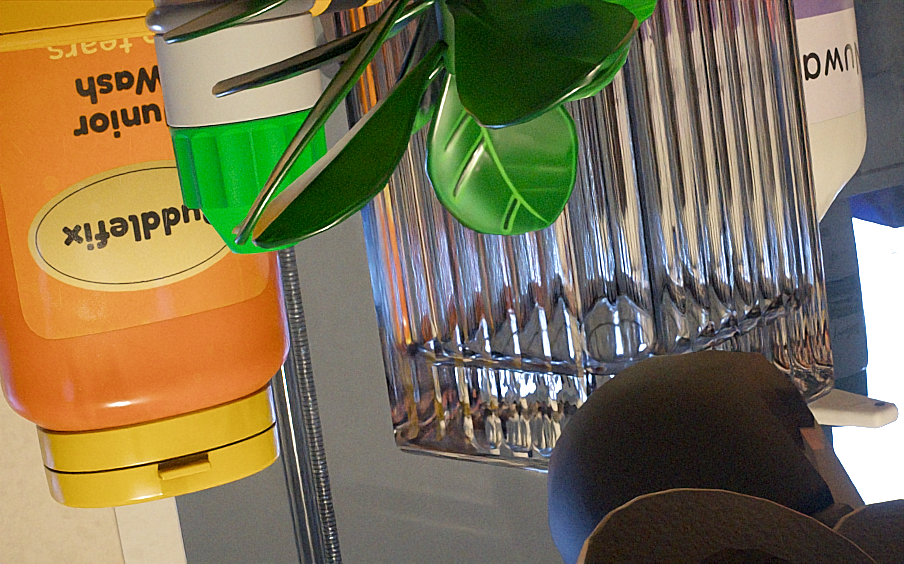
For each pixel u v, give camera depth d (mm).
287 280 1611
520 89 213
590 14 218
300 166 309
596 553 81
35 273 479
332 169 234
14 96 471
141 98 479
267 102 303
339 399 1763
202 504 1706
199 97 303
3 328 487
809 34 571
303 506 1687
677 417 113
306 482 1685
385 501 1798
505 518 1867
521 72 215
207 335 495
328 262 1742
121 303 483
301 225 229
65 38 399
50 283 479
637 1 264
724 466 110
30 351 484
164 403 491
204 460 499
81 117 474
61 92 472
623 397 115
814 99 574
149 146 481
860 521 106
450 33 238
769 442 111
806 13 570
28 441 590
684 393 114
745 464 110
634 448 113
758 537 85
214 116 303
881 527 106
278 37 303
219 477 504
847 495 113
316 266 1737
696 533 84
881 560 103
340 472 1772
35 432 591
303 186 235
